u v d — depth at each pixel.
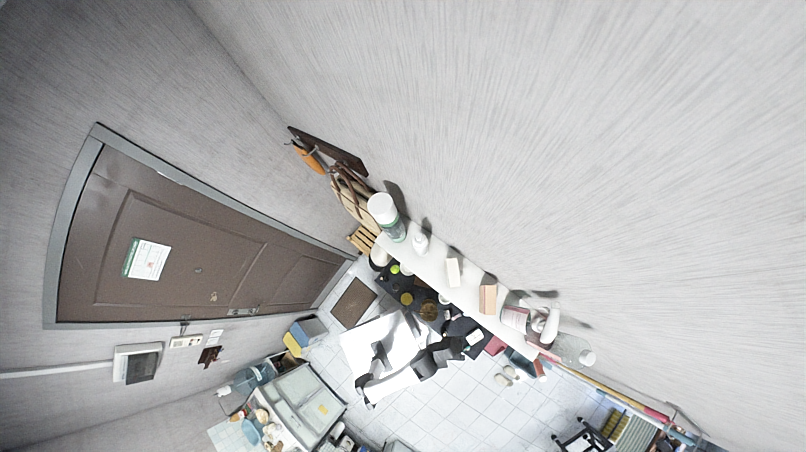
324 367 1.679
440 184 0.277
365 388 0.407
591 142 0.073
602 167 0.078
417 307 0.916
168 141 0.247
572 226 0.140
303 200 0.926
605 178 0.081
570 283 0.213
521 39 0.054
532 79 0.071
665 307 0.079
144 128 0.168
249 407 0.870
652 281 0.085
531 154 0.120
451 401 1.377
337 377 1.624
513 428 1.135
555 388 1.184
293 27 0.115
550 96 0.072
